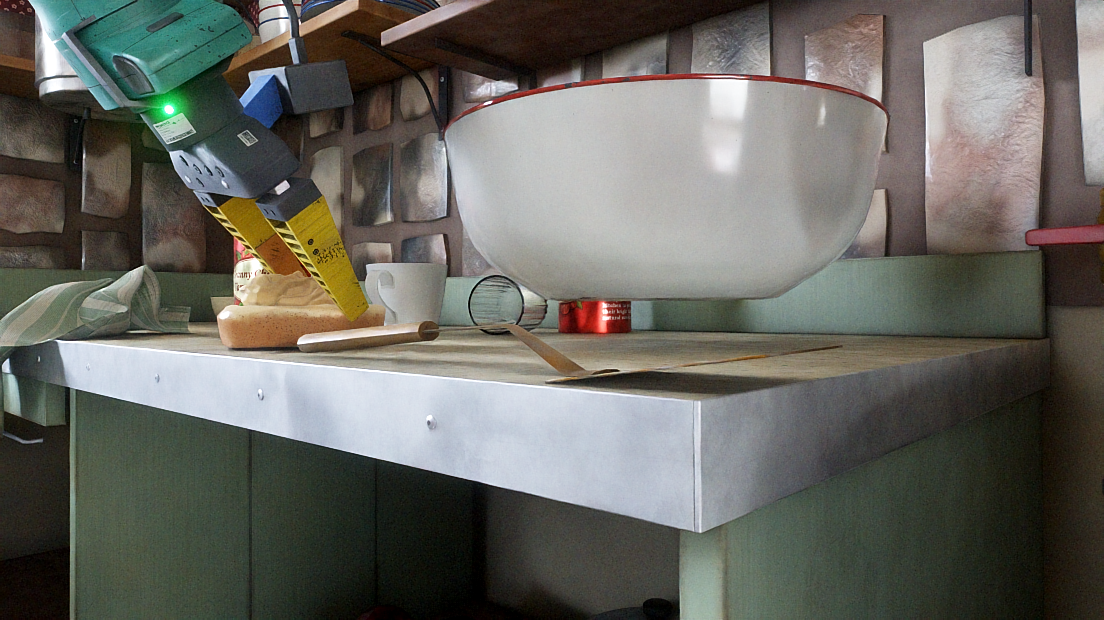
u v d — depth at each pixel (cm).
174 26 42.2
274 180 47.7
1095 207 65.9
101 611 79.1
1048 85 68.3
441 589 112.6
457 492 115.0
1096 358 66.2
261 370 44.2
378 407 36.2
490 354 49.3
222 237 174.4
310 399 40.5
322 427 39.6
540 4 86.7
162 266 163.7
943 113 73.6
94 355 64.9
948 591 45.5
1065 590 67.6
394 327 41.7
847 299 78.4
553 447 28.4
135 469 81.7
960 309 71.2
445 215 125.3
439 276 83.1
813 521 31.4
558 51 102.7
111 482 80.0
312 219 48.9
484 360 43.8
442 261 125.3
